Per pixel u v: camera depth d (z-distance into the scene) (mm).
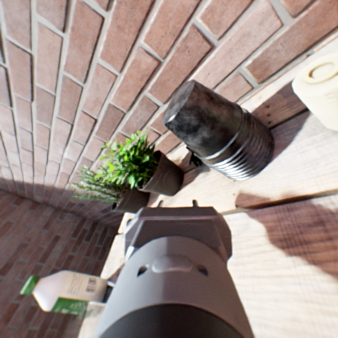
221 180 293
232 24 283
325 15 251
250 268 179
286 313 138
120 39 330
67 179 969
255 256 181
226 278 84
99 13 305
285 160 215
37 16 328
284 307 141
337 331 114
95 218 1650
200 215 156
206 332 53
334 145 178
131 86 408
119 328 57
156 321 55
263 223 194
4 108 567
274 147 241
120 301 69
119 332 55
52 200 1412
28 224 1418
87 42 347
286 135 235
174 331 52
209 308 61
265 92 332
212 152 224
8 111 576
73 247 1517
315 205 163
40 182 1102
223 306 65
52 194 1277
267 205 212
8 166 981
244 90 367
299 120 232
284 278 152
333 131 187
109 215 1447
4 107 563
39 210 1512
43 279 368
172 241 96
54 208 1589
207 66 341
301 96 168
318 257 141
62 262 1417
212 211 164
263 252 177
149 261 84
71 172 882
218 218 154
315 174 178
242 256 193
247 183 244
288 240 165
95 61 379
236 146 214
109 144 617
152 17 295
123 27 313
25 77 446
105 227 1766
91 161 748
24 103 530
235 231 217
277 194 199
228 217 238
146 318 56
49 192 1240
